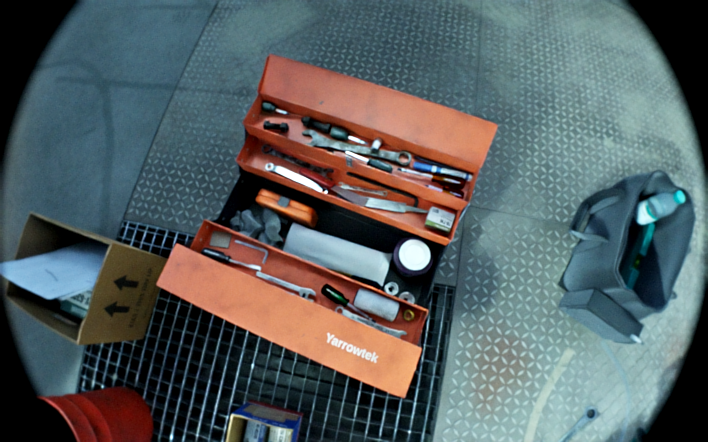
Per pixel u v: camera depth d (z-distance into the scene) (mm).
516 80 1046
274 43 1120
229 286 656
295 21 1145
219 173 992
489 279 880
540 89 1035
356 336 623
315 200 917
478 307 862
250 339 1452
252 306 644
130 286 774
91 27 1214
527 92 1033
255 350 863
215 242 786
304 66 745
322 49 1103
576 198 931
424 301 763
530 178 953
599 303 705
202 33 1152
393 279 886
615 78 1042
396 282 884
